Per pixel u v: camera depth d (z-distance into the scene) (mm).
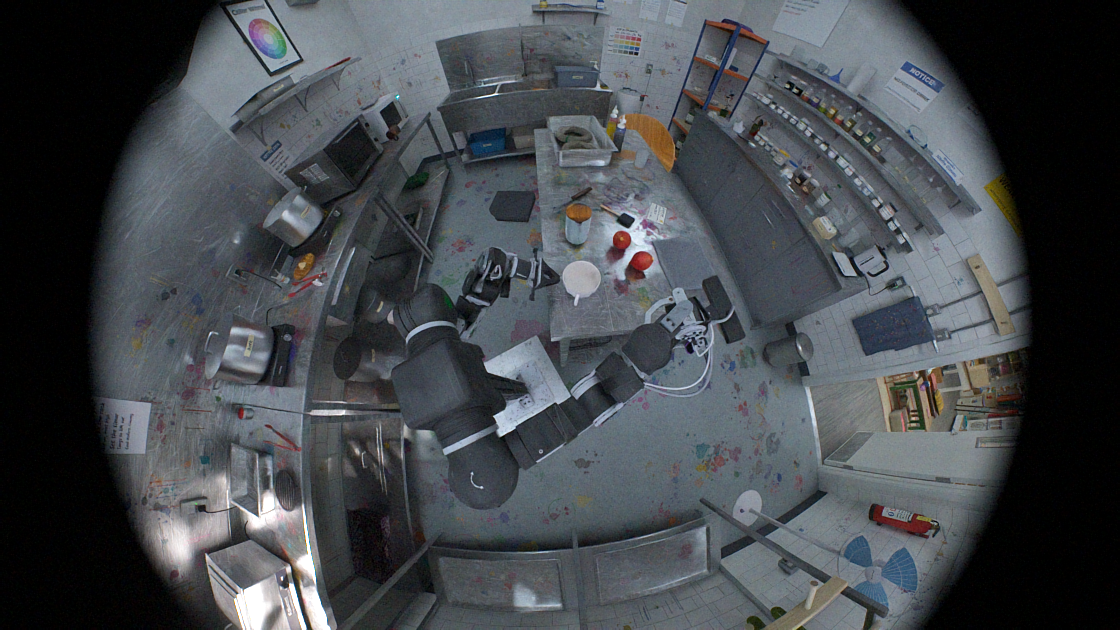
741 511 1037
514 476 249
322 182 810
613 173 921
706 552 842
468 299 523
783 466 1163
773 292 1298
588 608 756
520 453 272
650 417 1367
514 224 1950
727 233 1696
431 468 1225
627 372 310
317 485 792
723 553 925
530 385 984
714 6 760
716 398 1397
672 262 728
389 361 1288
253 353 440
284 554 293
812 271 941
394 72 1237
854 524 523
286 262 785
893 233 512
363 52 873
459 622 621
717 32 1005
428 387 254
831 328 1116
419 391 251
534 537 1084
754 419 1323
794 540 727
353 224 843
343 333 1290
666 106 1994
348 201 929
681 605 641
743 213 1445
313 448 855
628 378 306
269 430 473
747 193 1341
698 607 592
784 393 1380
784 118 963
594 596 781
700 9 830
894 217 502
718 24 833
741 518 1035
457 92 1625
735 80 1281
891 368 623
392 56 1077
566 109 1680
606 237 767
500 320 1609
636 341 308
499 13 976
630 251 745
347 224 848
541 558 882
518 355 1043
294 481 420
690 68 1458
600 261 727
